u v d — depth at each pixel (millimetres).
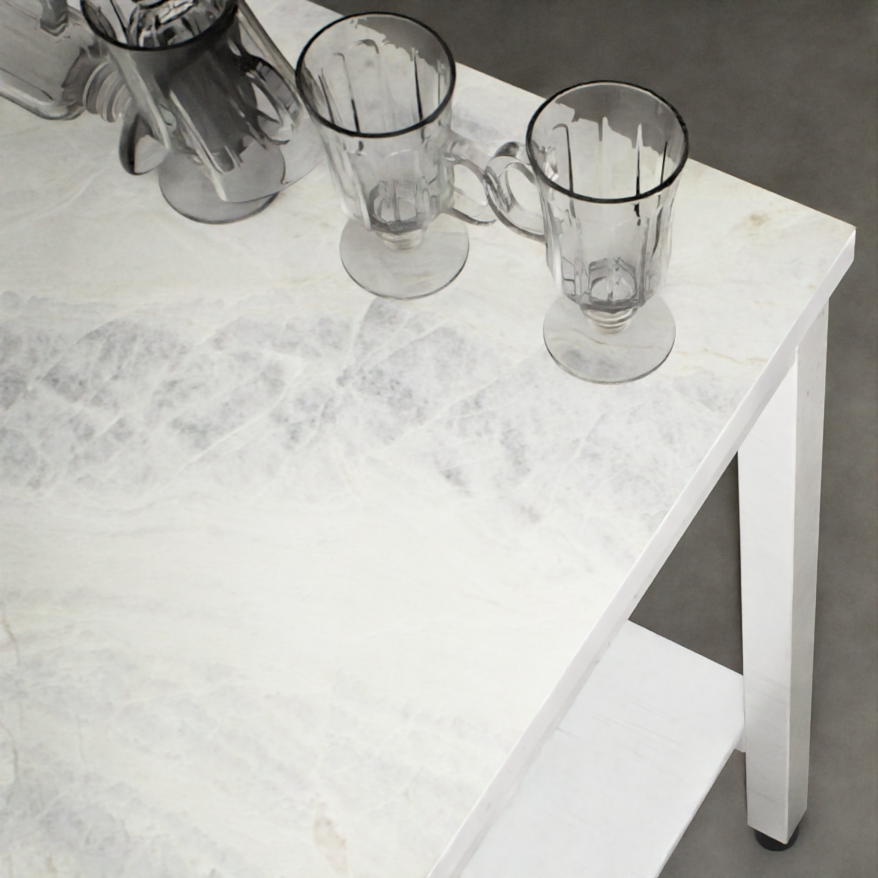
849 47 2333
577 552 969
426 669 936
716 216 1081
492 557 968
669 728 1594
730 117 2276
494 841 1544
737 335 1038
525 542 972
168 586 961
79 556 971
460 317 1047
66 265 1068
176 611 954
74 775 909
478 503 985
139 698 930
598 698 1609
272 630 948
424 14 2368
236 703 928
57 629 950
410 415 1013
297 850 888
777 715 1540
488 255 1069
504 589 958
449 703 926
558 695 944
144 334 1043
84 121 1123
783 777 1638
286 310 1050
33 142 1115
